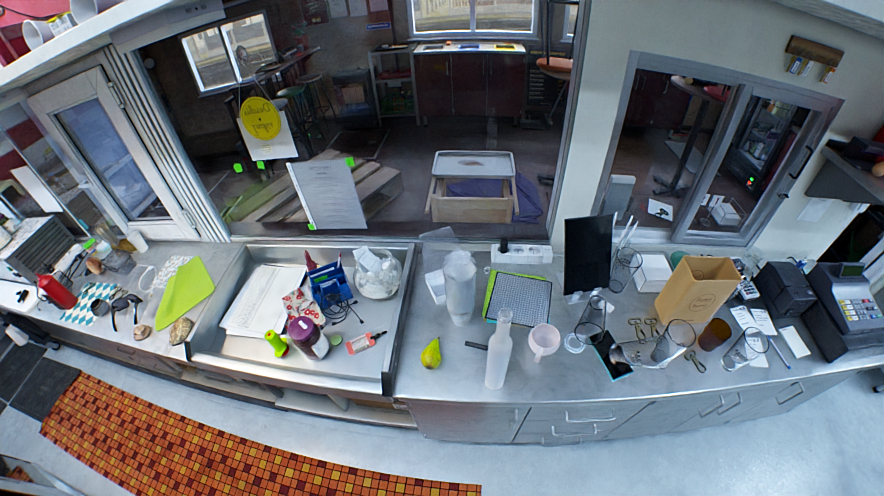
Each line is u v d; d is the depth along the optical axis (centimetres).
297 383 84.3
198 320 93.3
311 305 105.8
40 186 112.2
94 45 52.2
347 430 145.4
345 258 119.2
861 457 98.7
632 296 101.1
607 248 95.4
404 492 124.4
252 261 123.6
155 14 41.1
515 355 89.5
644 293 101.2
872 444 101.1
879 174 58.1
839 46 52.5
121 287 112.8
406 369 87.9
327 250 117.2
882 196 55.1
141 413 141.3
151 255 128.3
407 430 145.8
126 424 135.2
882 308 120.3
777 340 82.2
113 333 95.8
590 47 69.6
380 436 143.6
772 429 122.1
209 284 113.5
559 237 117.1
